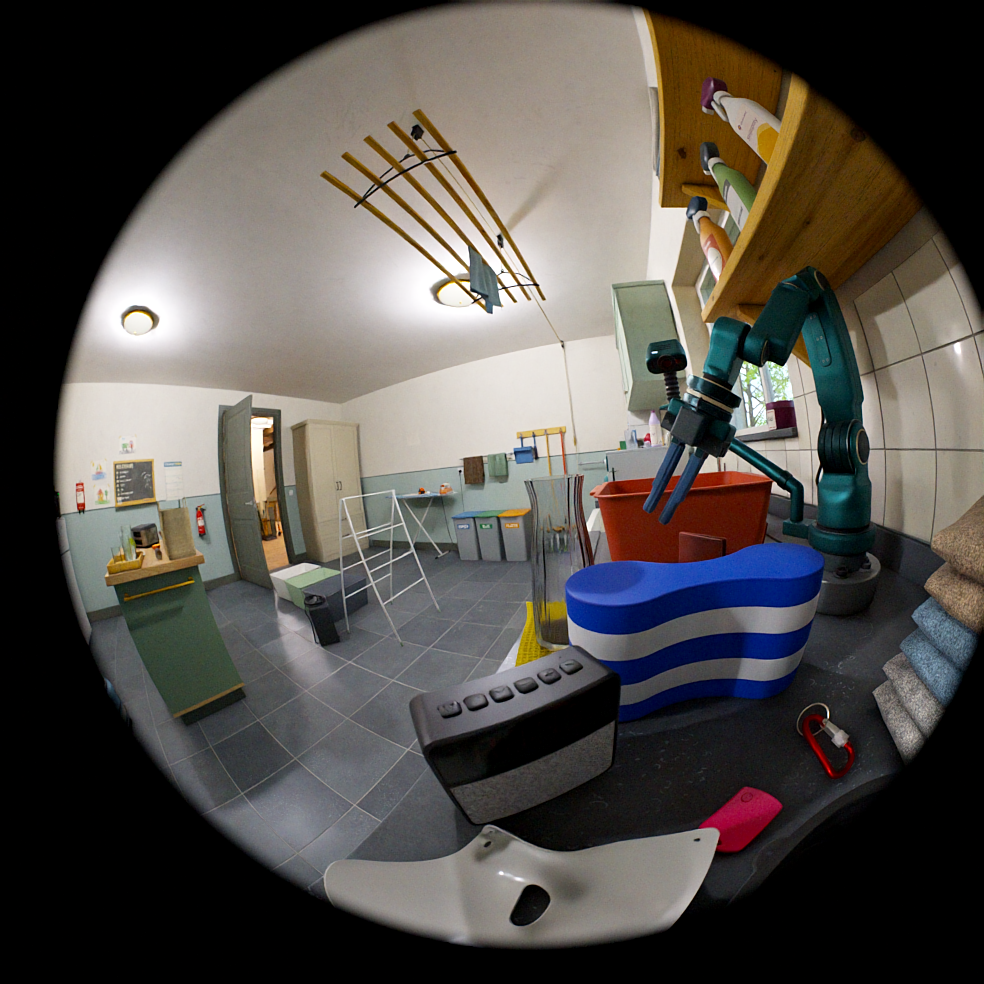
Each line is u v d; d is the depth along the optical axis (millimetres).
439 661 1534
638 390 1966
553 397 3656
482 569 3280
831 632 181
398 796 535
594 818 91
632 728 173
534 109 566
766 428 966
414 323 2564
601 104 513
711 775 99
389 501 4496
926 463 136
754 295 379
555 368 3626
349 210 973
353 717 939
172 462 1696
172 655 413
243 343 1780
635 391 1995
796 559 171
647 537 527
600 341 3443
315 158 514
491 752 96
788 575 153
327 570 2598
